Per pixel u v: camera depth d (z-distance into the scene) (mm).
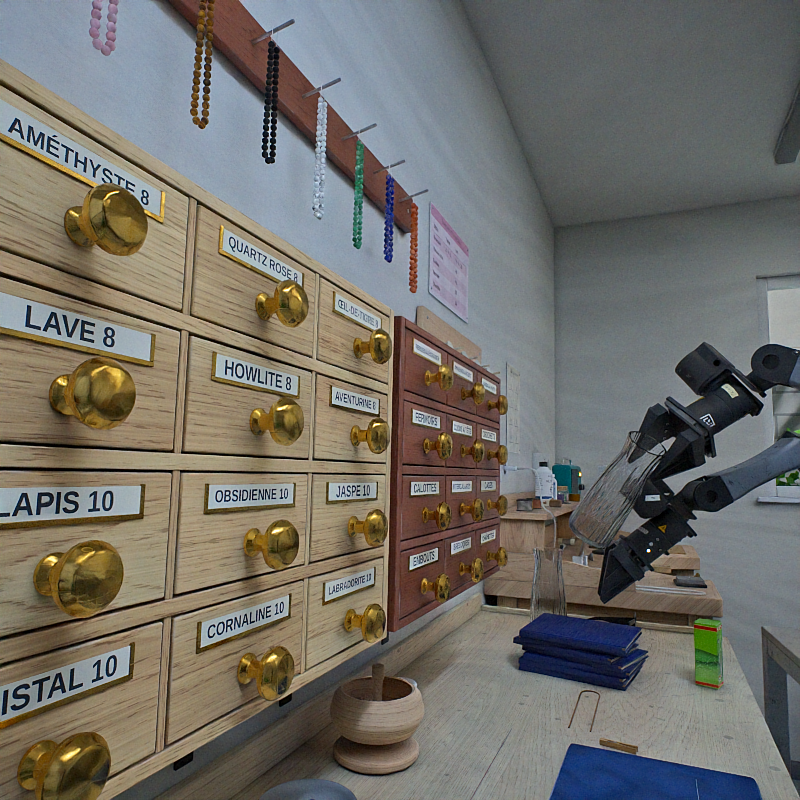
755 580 2616
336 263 952
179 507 363
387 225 1012
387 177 1021
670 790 688
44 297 283
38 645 277
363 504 588
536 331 2586
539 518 1669
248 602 419
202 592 377
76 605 262
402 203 1164
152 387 343
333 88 955
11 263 269
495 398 1087
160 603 345
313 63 899
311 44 895
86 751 263
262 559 435
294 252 483
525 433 2317
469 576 913
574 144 2337
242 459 417
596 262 3025
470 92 1699
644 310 2912
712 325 2790
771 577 2594
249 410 425
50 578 276
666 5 1638
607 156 2419
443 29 1484
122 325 325
